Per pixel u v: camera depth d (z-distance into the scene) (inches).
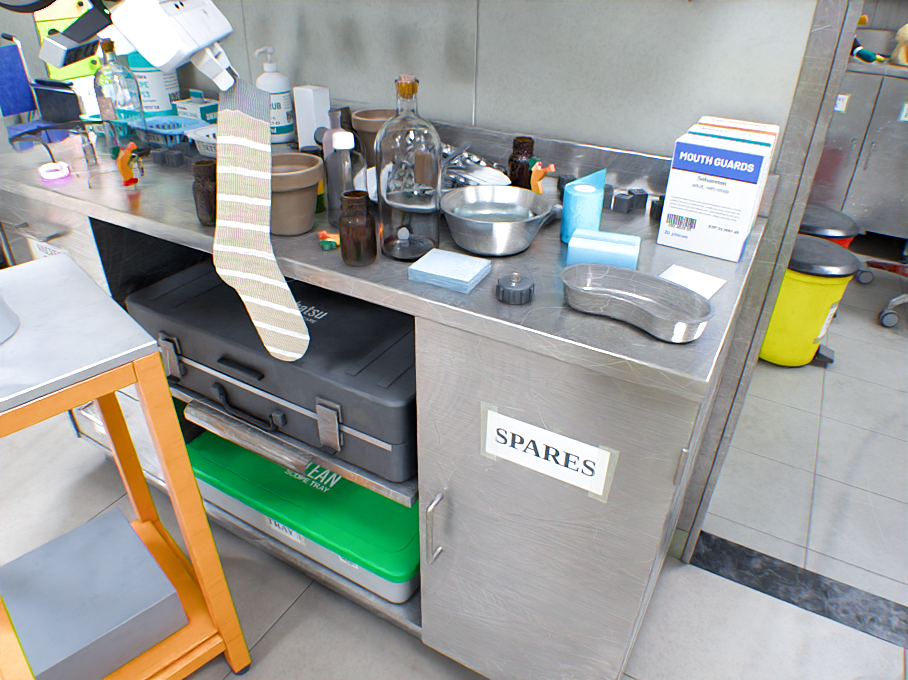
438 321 29.28
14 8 25.67
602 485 29.38
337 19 49.09
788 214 38.95
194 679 46.37
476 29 43.83
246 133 28.48
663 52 38.42
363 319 43.37
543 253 33.68
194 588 46.75
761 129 34.88
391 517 48.22
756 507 62.42
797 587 54.02
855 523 60.46
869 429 73.12
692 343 25.99
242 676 46.75
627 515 29.47
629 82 40.31
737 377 45.80
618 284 29.29
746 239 33.57
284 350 34.93
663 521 28.52
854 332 92.97
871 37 119.34
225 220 30.27
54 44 24.29
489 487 33.53
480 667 42.73
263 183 29.92
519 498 32.73
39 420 28.60
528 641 38.36
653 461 27.26
